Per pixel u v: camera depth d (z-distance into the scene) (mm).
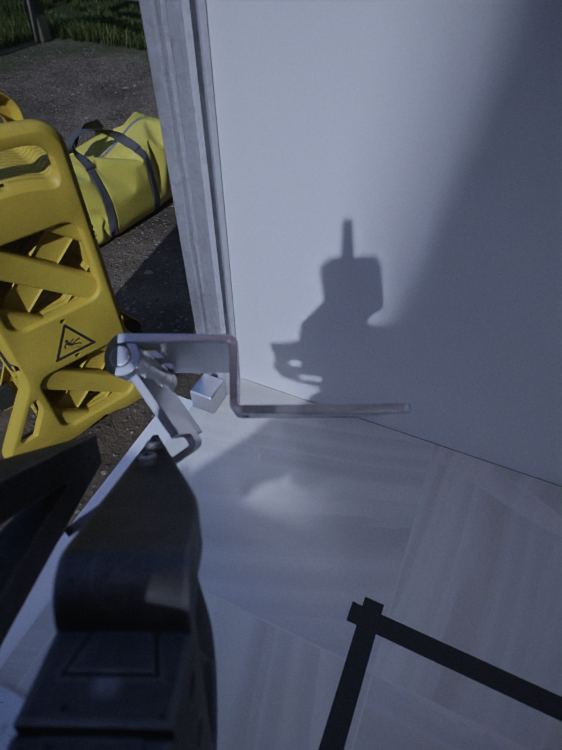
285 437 501
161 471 107
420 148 305
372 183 334
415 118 295
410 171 318
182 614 66
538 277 331
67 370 1227
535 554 417
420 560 414
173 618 66
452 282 360
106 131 1936
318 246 388
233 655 366
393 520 438
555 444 428
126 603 66
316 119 320
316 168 343
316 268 404
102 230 1969
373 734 333
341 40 283
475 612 385
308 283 419
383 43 275
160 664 63
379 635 374
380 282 387
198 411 524
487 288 352
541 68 253
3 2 4846
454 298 369
